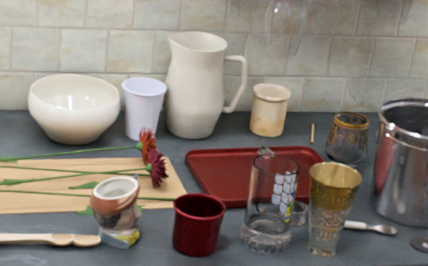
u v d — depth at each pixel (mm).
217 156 2138
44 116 2062
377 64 2406
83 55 2224
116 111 2111
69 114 2048
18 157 2004
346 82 2407
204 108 2163
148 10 2215
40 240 1760
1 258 1719
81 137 2093
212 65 2140
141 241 1818
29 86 2225
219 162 2115
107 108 2081
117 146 2140
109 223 1779
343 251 1868
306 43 2339
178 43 2199
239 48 2305
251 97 2364
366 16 2346
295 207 1962
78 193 1941
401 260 1863
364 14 2342
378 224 1973
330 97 2414
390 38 2385
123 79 2270
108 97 2198
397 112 2049
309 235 1905
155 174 1962
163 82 2296
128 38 2232
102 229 1796
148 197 1940
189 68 2136
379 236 1932
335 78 2395
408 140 1911
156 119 2170
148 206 1928
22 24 2162
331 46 2357
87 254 1760
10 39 2170
